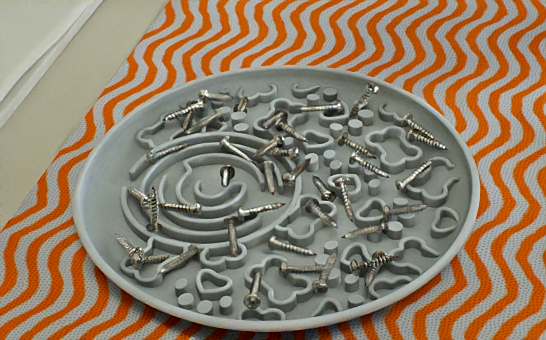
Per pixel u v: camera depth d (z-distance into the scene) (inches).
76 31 30.61
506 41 29.56
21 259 24.66
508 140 26.72
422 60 29.14
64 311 23.48
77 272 24.29
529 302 23.08
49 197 26.05
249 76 27.90
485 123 27.21
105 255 23.93
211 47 30.03
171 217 24.79
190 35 30.45
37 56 29.14
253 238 24.06
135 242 24.46
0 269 24.47
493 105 27.69
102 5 31.77
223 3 31.46
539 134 26.83
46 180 26.48
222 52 29.84
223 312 22.76
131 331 22.99
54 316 23.40
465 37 29.77
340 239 24.24
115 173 25.99
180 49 30.02
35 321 23.34
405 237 23.86
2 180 26.62
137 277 23.38
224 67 29.36
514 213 24.95
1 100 27.82
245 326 21.93
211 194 25.46
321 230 24.47
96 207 25.09
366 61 29.23
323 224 24.50
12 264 24.56
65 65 29.80
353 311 22.04
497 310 22.96
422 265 23.49
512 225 24.69
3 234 25.24
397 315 22.97
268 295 22.86
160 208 25.16
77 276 24.20
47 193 26.15
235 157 25.96
